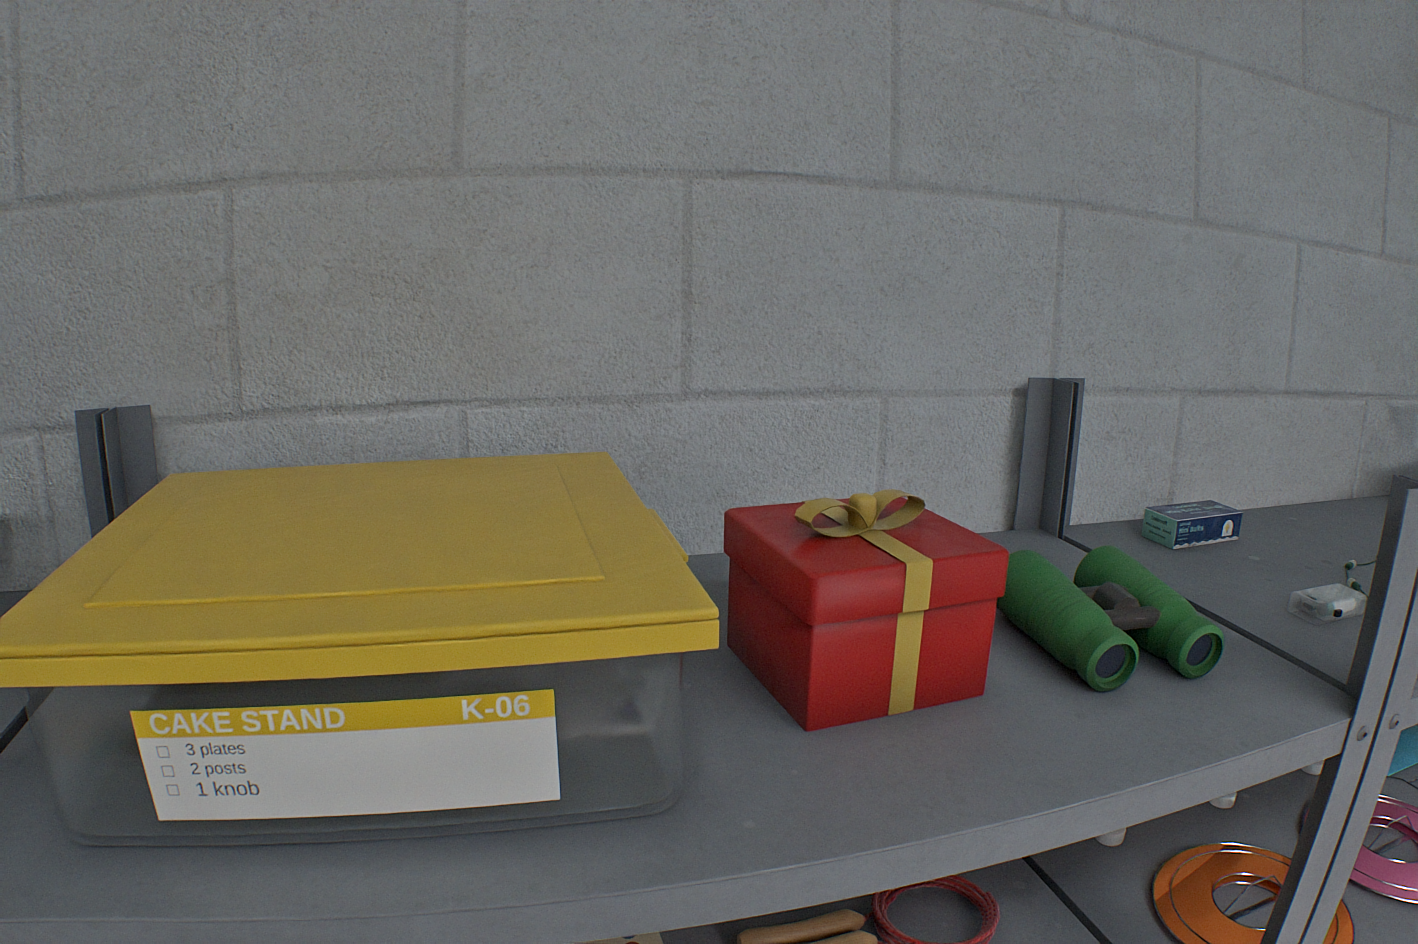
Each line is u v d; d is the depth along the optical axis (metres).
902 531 0.569
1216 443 0.993
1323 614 0.658
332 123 0.674
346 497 0.557
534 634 0.382
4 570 0.683
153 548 0.447
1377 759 0.520
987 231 0.846
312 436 0.736
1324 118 0.926
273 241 0.686
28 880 0.332
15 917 0.308
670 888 0.384
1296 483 1.053
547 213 0.740
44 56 0.588
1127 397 0.942
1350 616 0.665
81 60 0.598
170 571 0.415
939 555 0.524
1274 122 0.907
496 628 0.376
